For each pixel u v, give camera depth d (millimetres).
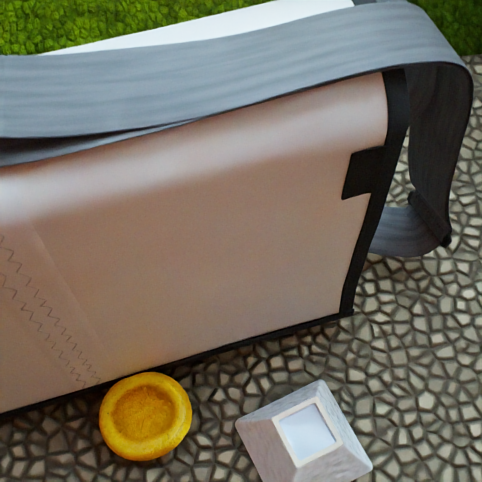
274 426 591
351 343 680
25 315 476
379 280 711
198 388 658
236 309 580
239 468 626
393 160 449
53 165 380
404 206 751
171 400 613
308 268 553
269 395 656
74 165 382
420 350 678
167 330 571
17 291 445
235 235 472
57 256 424
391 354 676
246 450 633
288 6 423
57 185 382
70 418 643
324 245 526
